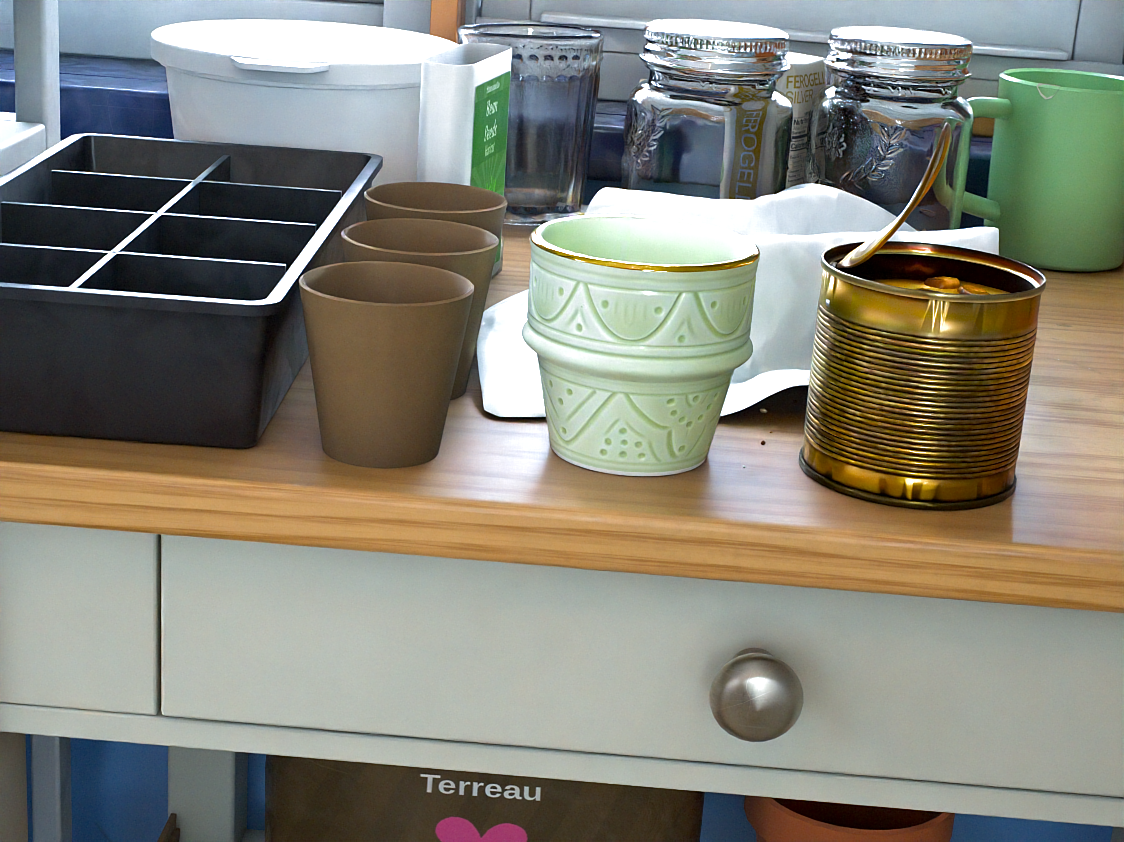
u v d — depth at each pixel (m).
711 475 0.666
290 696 0.681
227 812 1.175
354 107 0.928
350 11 1.197
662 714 0.675
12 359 0.647
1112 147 0.987
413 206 0.819
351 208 0.799
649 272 0.624
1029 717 0.668
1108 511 0.657
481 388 0.726
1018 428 0.659
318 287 0.662
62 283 0.707
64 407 0.653
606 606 0.664
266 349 0.648
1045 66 1.160
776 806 1.059
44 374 0.648
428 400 0.645
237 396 0.648
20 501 0.634
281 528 0.632
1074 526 0.641
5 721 0.695
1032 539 0.627
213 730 0.691
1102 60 1.167
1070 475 0.692
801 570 0.627
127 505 0.632
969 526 0.634
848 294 0.641
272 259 0.773
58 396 0.651
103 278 0.687
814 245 0.767
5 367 0.648
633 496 0.640
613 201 0.853
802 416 0.738
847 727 0.673
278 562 0.665
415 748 0.689
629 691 0.673
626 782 0.689
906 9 1.164
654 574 0.631
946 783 0.683
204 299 0.634
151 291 0.707
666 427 0.651
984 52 1.147
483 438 0.687
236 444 0.656
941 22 1.165
